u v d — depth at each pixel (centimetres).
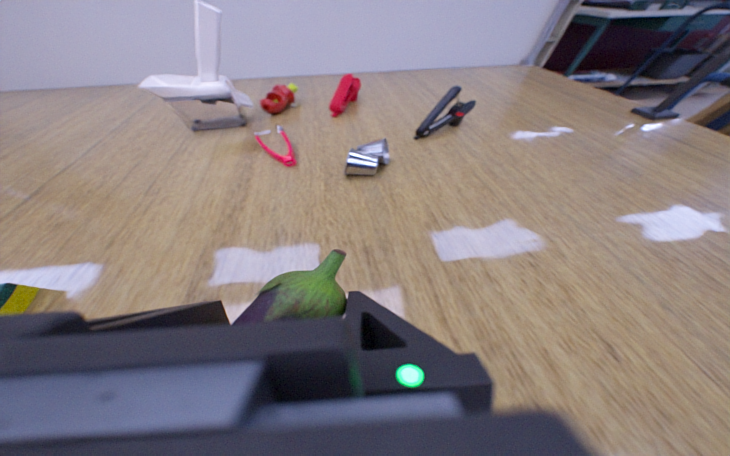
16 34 59.4
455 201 32.3
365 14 65.0
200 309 7.8
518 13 69.5
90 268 25.5
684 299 22.1
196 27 35.9
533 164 38.5
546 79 70.6
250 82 72.6
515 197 32.7
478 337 20.0
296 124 50.6
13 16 56.5
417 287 23.4
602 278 23.8
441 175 36.7
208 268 25.3
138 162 40.6
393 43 72.3
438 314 21.4
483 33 73.1
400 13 65.8
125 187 35.6
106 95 65.8
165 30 62.5
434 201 32.4
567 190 33.7
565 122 49.4
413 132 47.2
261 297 7.6
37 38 60.6
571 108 54.7
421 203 32.1
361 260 25.7
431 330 20.5
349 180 36.1
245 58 70.7
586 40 239.3
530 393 17.3
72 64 66.5
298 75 77.1
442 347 5.5
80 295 23.3
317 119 52.3
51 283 24.2
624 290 22.8
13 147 45.1
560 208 31.1
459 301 22.3
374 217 30.4
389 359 5.2
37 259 26.4
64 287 23.9
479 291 23.0
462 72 77.1
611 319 20.9
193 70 71.8
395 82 70.5
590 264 24.9
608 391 17.3
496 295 22.6
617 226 28.7
